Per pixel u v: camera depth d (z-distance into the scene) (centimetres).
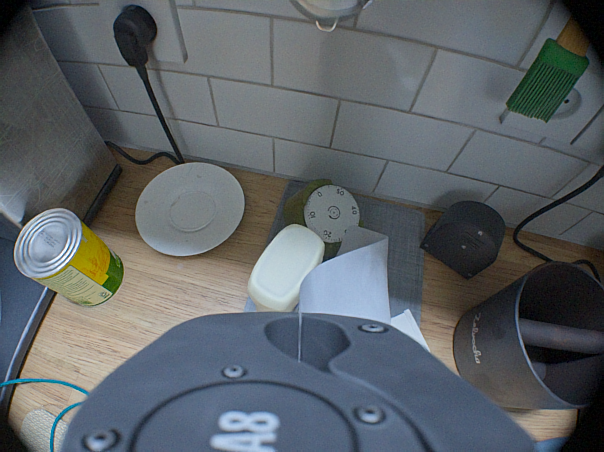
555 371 29.6
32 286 32.9
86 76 35.9
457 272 38.1
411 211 42.7
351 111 32.8
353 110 32.6
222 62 30.9
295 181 44.4
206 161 45.8
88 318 33.7
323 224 35.1
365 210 42.4
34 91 26.0
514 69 24.3
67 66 34.9
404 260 38.9
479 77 26.0
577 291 27.4
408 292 36.8
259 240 39.8
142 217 38.9
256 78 31.8
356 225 36.4
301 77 30.6
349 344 6.9
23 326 30.5
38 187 29.3
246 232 40.3
